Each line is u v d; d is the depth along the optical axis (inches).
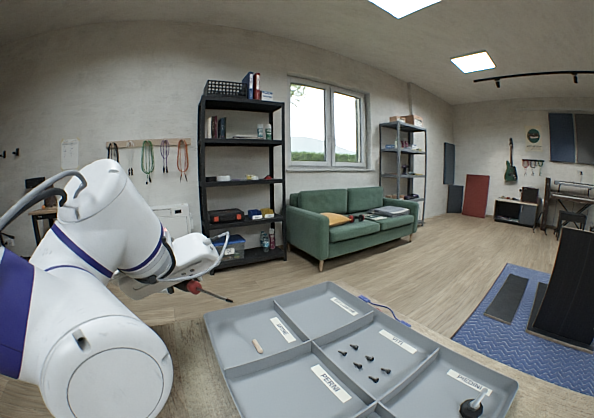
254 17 79.67
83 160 64.46
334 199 111.34
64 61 51.23
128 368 3.49
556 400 3.25
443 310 54.61
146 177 78.91
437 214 186.89
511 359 28.71
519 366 25.71
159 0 56.16
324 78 113.71
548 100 101.05
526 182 132.28
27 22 28.08
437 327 47.86
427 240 119.46
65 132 58.44
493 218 151.86
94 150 66.44
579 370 13.41
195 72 82.11
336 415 7.45
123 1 49.15
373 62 123.76
